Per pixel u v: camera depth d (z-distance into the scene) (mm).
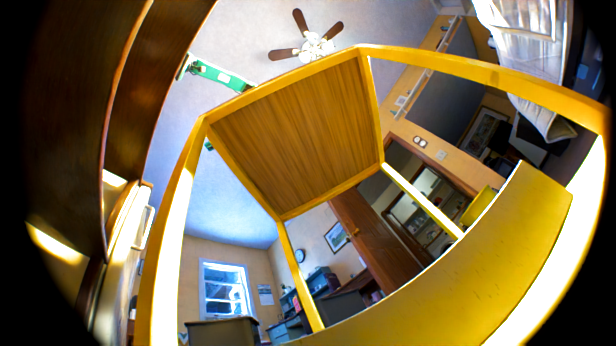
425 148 2168
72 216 152
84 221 167
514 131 2104
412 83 2739
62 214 140
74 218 155
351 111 690
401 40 2725
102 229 192
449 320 89
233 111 507
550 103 133
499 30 457
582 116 86
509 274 89
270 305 2515
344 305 817
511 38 470
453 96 2961
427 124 2950
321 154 725
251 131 583
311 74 545
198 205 2666
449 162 1842
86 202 162
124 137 401
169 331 79
